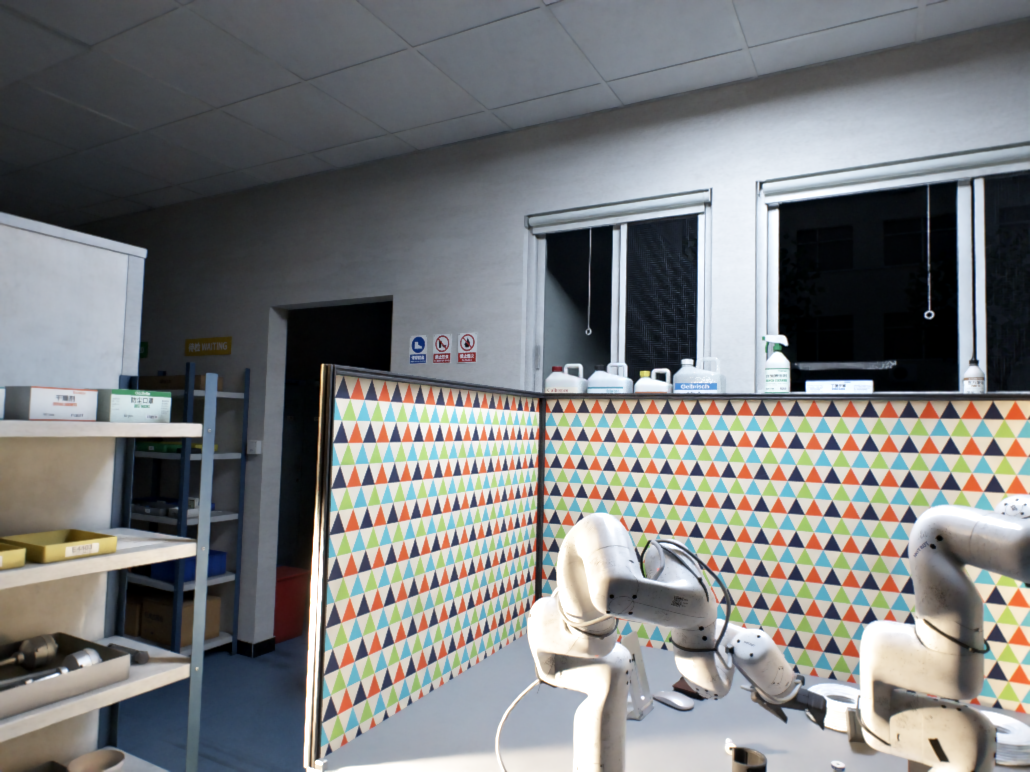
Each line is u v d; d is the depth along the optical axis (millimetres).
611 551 1029
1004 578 1809
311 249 4116
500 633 2171
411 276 3726
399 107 3230
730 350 2865
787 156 2802
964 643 943
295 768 2835
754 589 2092
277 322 4318
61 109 3344
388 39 2659
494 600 2135
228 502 4337
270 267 4283
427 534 1799
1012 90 2439
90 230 5315
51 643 1719
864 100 2674
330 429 1442
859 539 1970
